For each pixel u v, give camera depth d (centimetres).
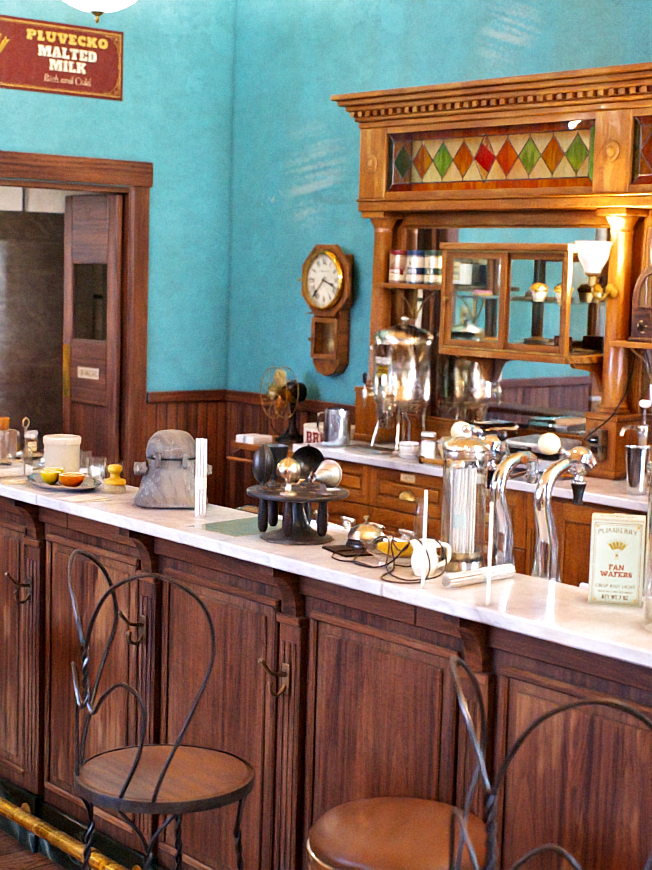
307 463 370.9
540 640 295.1
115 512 393.5
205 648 380.6
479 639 304.9
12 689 456.9
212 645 280.5
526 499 593.3
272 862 365.0
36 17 732.5
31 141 737.2
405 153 702.3
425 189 700.1
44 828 409.8
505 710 303.7
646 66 569.5
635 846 280.4
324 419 695.7
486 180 649.7
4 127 727.3
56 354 907.3
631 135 589.4
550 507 323.3
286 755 355.6
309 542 354.9
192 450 403.6
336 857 254.2
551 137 641.6
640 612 293.0
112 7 646.5
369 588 317.2
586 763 288.4
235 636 370.8
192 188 800.2
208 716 381.0
